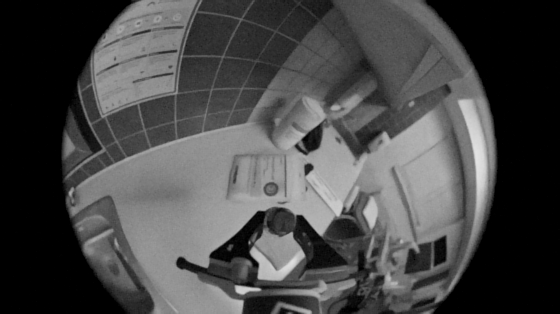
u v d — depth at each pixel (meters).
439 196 0.994
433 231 1.067
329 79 0.590
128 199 0.206
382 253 0.713
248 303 0.050
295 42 0.284
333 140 0.977
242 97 0.408
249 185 0.401
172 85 0.206
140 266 0.135
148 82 0.151
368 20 0.134
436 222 1.031
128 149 0.225
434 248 0.818
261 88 0.418
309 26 0.236
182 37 0.125
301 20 0.209
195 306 0.158
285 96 0.549
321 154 0.788
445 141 0.847
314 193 0.605
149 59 0.113
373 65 0.501
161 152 0.330
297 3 0.152
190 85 0.244
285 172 0.418
